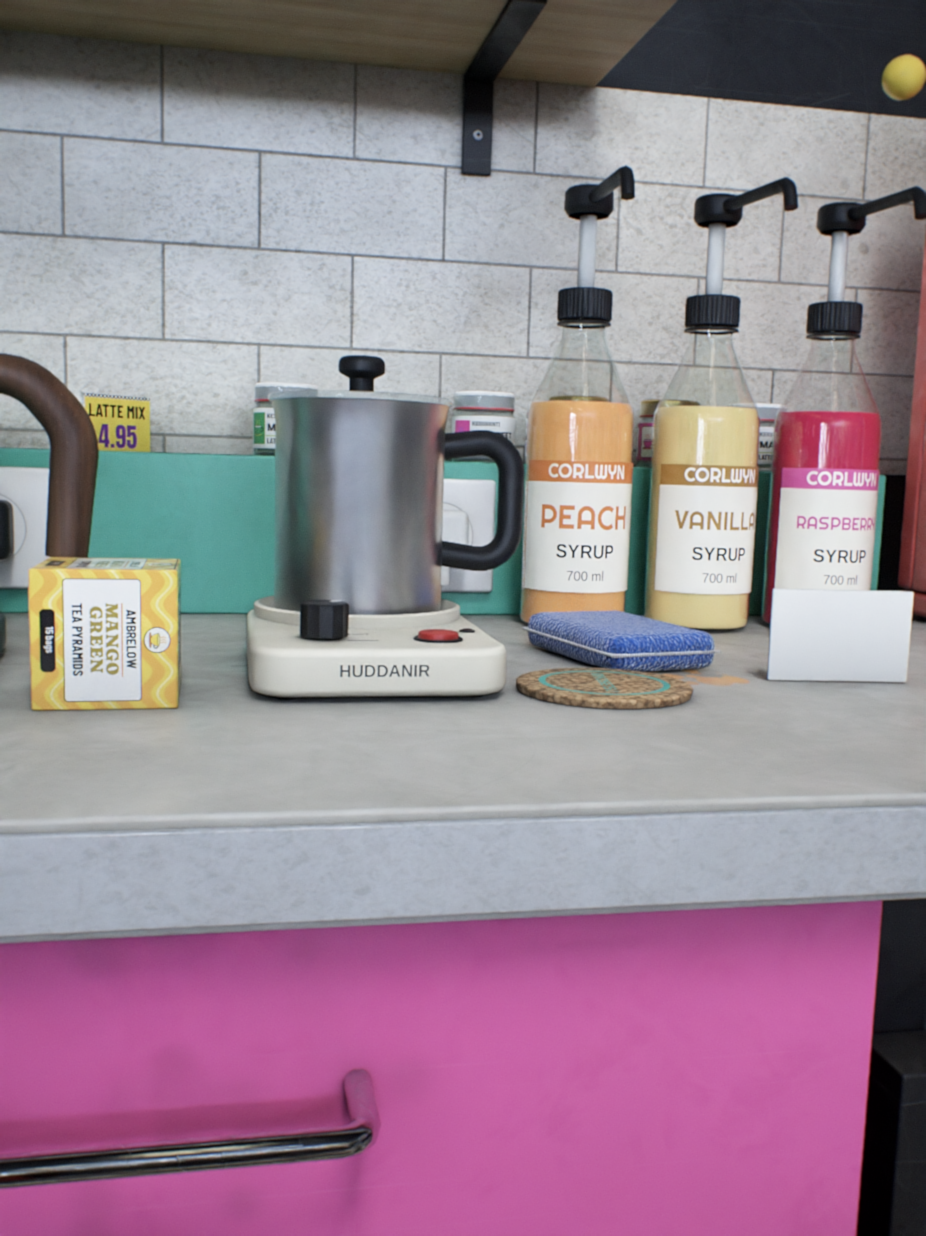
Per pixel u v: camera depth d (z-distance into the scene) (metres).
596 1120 0.425
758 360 1.020
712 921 0.423
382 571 0.609
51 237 0.894
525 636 0.771
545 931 0.410
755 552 0.913
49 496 0.604
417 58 0.905
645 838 0.389
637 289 0.990
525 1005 0.413
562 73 0.929
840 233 0.818
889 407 1.050
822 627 0.626
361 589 0.607
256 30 0.856
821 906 0.431
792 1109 0.440
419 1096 0.410
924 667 0.691
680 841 0.392
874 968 0.439
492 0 0.788
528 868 0.382
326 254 0.936
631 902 0.391
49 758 0.424
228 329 0.929
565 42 0.862
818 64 1.002
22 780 0.394
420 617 0.612
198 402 0.932
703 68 0.983
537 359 0.981
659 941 0.420
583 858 0.386
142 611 0.506
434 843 0.375
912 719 0.539
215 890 0.363
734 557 0.806
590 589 0.792
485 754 0.449
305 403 0.600
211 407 0.935
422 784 0.404
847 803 0.406
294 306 0.937
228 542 0.832
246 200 0.918
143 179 0.901
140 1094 0.390
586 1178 0.427
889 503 1.072
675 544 0.808
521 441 0.988
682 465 0.800
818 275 1.020
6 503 0.773
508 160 0.954
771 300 1.014
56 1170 0.346
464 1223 0.420
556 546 0.790
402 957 0.401
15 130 0.879
